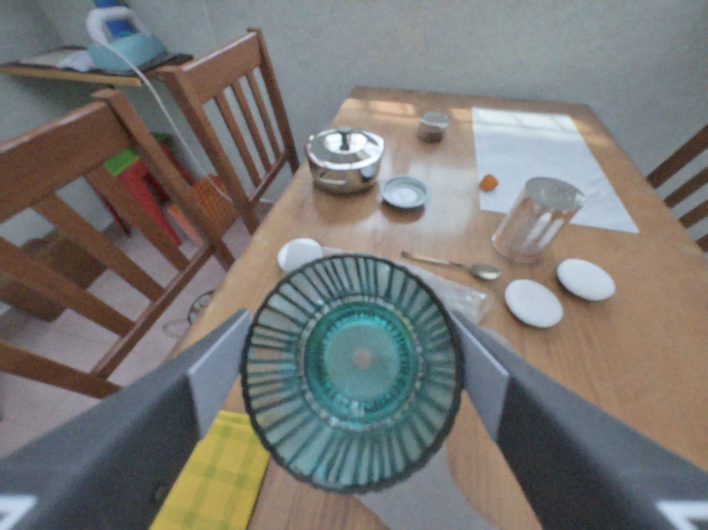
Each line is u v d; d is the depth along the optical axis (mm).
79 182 1278
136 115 479
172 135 1364
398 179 538
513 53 795
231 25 927
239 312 109
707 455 264
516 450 68
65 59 891
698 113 792
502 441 75
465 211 501
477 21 763
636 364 320
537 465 61
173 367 72
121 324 521
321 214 500
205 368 79
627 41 719
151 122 1335
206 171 1498
